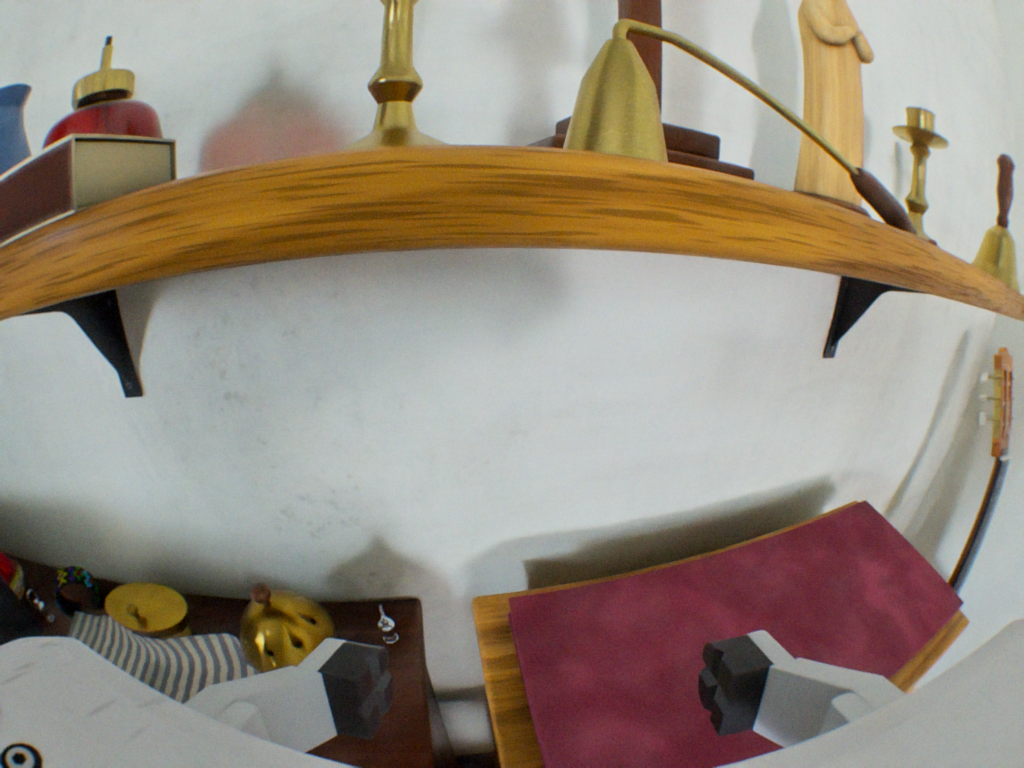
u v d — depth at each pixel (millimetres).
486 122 238
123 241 64
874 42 222
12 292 56
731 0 208
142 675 248
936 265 109
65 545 311
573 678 258
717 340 343
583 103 99
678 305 321
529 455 359
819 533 371
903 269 106
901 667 199
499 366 317
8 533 281
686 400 365
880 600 272
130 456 286
